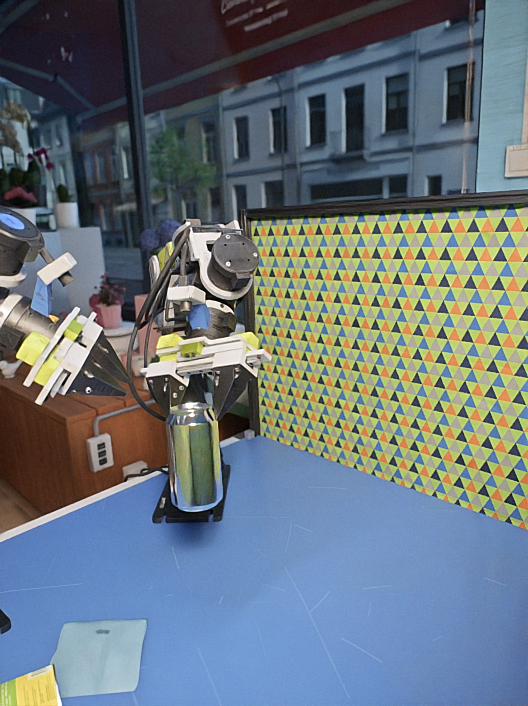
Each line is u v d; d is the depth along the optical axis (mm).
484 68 1471
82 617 712
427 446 974
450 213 855
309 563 807
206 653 644
